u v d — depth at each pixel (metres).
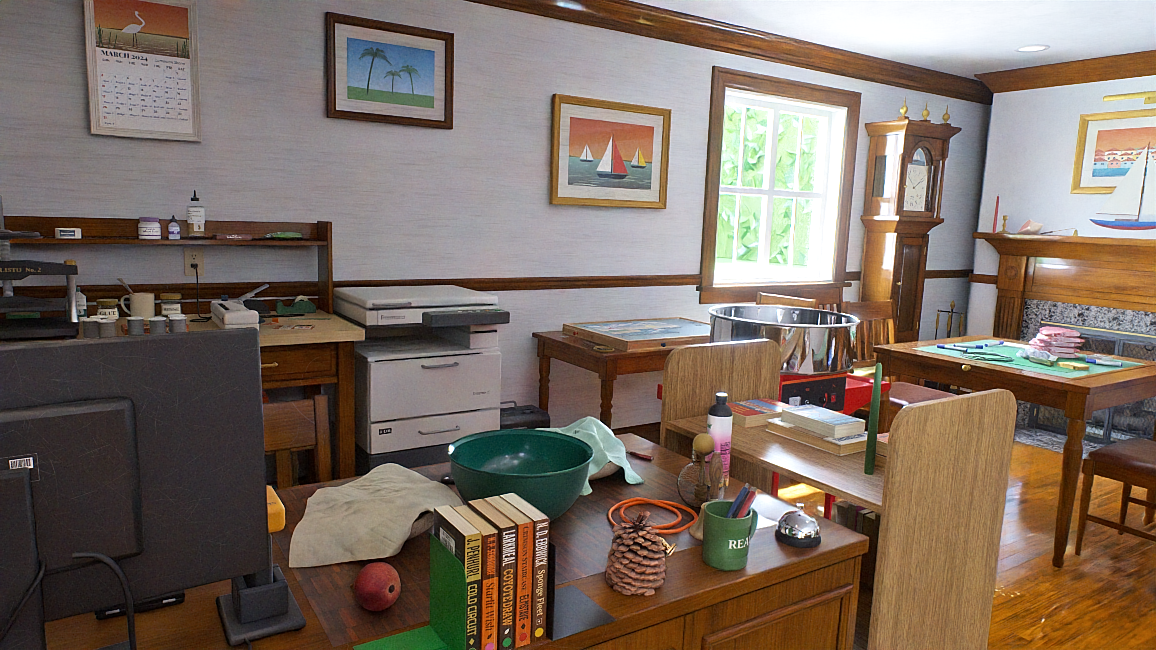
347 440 2.797
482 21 3.474
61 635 1.010
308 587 1.158
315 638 1.024
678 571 1.255
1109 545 3.261
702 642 1.206
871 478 1.630
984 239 5.379
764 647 1.298
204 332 0.897
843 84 4.863
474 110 3.515
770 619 1.277
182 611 1.079
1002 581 2.892
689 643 1.193
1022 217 5.153
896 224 4.905
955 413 1.537
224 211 3.002
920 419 1.471
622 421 4.265
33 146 2.643
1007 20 3.889
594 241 3.986
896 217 4.867
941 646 1.641
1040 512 3.614
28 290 2.674
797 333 2.412
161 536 0.899
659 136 4.091
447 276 3.561
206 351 0.898
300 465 3.311
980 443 1.607
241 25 2.941
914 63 5.000
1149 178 4.440
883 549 1.473
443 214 3.506
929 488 1.524
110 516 0.843
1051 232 4.850
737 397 2.165
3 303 2.332
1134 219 4.496
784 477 3.977
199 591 1.136
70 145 2.700
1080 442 2.941
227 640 0.998
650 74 4.029
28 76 2.608
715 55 4.252
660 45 4.037
